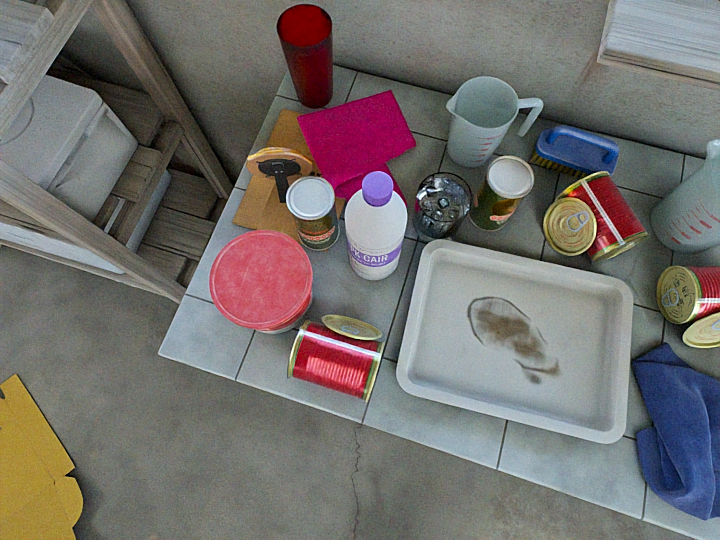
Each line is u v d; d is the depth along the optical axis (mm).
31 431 1423
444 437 646
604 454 638
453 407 658
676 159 784
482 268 720
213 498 1364
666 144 798
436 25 717
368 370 592
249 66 958
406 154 790
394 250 609
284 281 611
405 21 728
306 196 628
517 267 701
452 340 685
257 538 1330
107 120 976
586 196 678
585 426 641
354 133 789
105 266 1377
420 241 739
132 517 1349
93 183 996
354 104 818
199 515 1350
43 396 1458
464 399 633
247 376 673
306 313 689
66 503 1338
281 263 619
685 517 614
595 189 674
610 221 659
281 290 607
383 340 689
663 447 629
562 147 747
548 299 704
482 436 646
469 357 677
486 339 685
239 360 681
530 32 677
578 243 696
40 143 892
